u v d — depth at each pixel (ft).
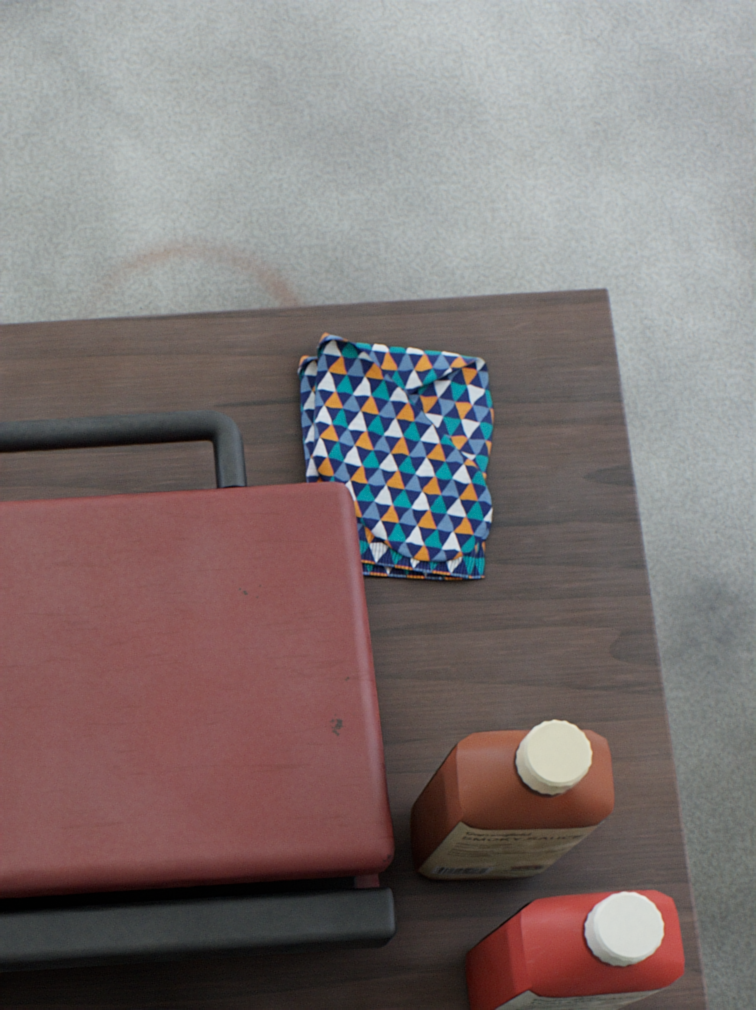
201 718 3.195
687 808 6.596
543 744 2.902
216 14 7.323
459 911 3.510
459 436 3.711
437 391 3.719
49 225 7.113
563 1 7.338
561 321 3.787
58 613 3.255
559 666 3.620
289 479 3.708
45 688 3.213
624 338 7.009
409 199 7.140
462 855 3.271
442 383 3.721
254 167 7.171
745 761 6.635
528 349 3.773
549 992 2.972
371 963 3.488
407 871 3.528
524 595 3.654
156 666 3.224
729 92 7.247
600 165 7.174
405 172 7.166
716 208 7.133
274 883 3.308
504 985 3.152
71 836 3.133
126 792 3.156
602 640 3.633
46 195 7.142
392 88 7.249
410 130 7.208
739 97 7.242
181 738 3.185
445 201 7.138
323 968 3.486
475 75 7.263
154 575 3.276
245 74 7.263
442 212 7.128
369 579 3.661
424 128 7.210
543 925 2.967
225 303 7.040
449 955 3.491
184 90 7.246
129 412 3.741
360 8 7.330
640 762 3.577
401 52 7.286
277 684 3.213
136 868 3.121
